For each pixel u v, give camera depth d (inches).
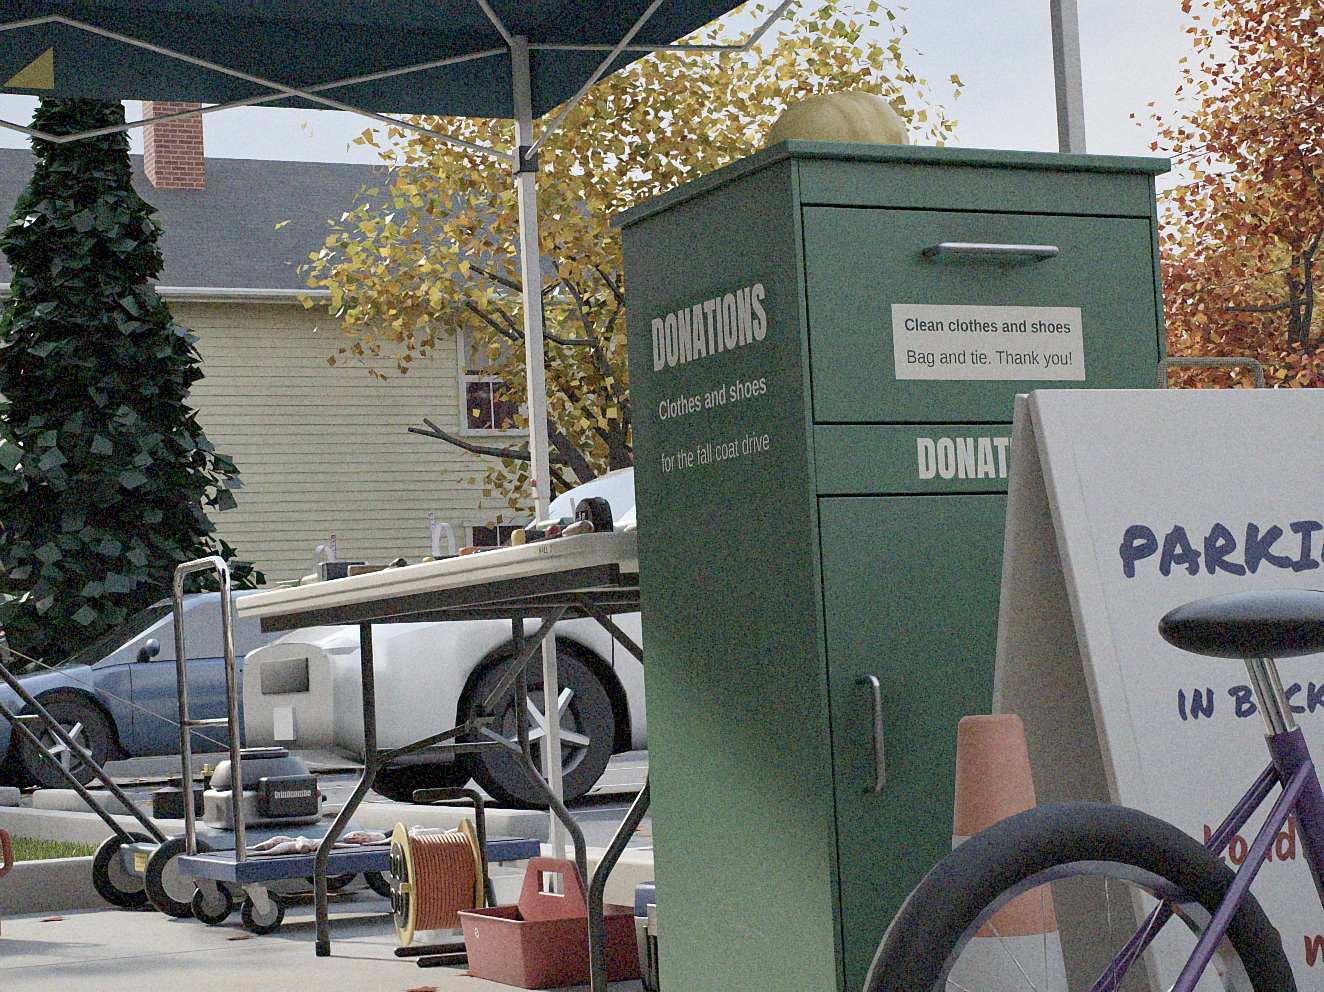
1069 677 106.69
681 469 146.49
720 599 142.50
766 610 137.81
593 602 194.05
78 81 223.34
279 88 228.91
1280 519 104.97
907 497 136.11
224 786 268.99
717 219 142.21
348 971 197.02
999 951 95.48
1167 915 80.95
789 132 147.60
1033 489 104.49
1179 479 103.83
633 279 151.75
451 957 197.81
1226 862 98.45
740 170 138.49
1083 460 102.46
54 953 225.81
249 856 238.03
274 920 233.68
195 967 206.52
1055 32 162.77
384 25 235.42
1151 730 99.27
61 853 382.87
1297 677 102.59
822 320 134.84
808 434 133.89
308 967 201.69
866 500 135.03
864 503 134.96
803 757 134.46
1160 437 104.23
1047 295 141.05
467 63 238.63
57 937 242.39
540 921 177.79
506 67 240.22
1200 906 79.43
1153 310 144.01
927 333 137.52
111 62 224.58
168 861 256.98
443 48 237.75
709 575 143.64
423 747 212.28
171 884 257.10
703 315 143.82
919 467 136.57
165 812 267.76
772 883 137.64
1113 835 77.85
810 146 134.54
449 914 200.39
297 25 231.87
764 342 137.57
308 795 266.93
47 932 248.79
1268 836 79.81
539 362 237.20
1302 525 105.27
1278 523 104.86
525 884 190.26
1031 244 140.89
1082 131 162.06
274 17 230.90
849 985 132.07
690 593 145.74
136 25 225.62
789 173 134.94
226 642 234.32
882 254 136.77
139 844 271.36
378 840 247.93
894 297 136.85
